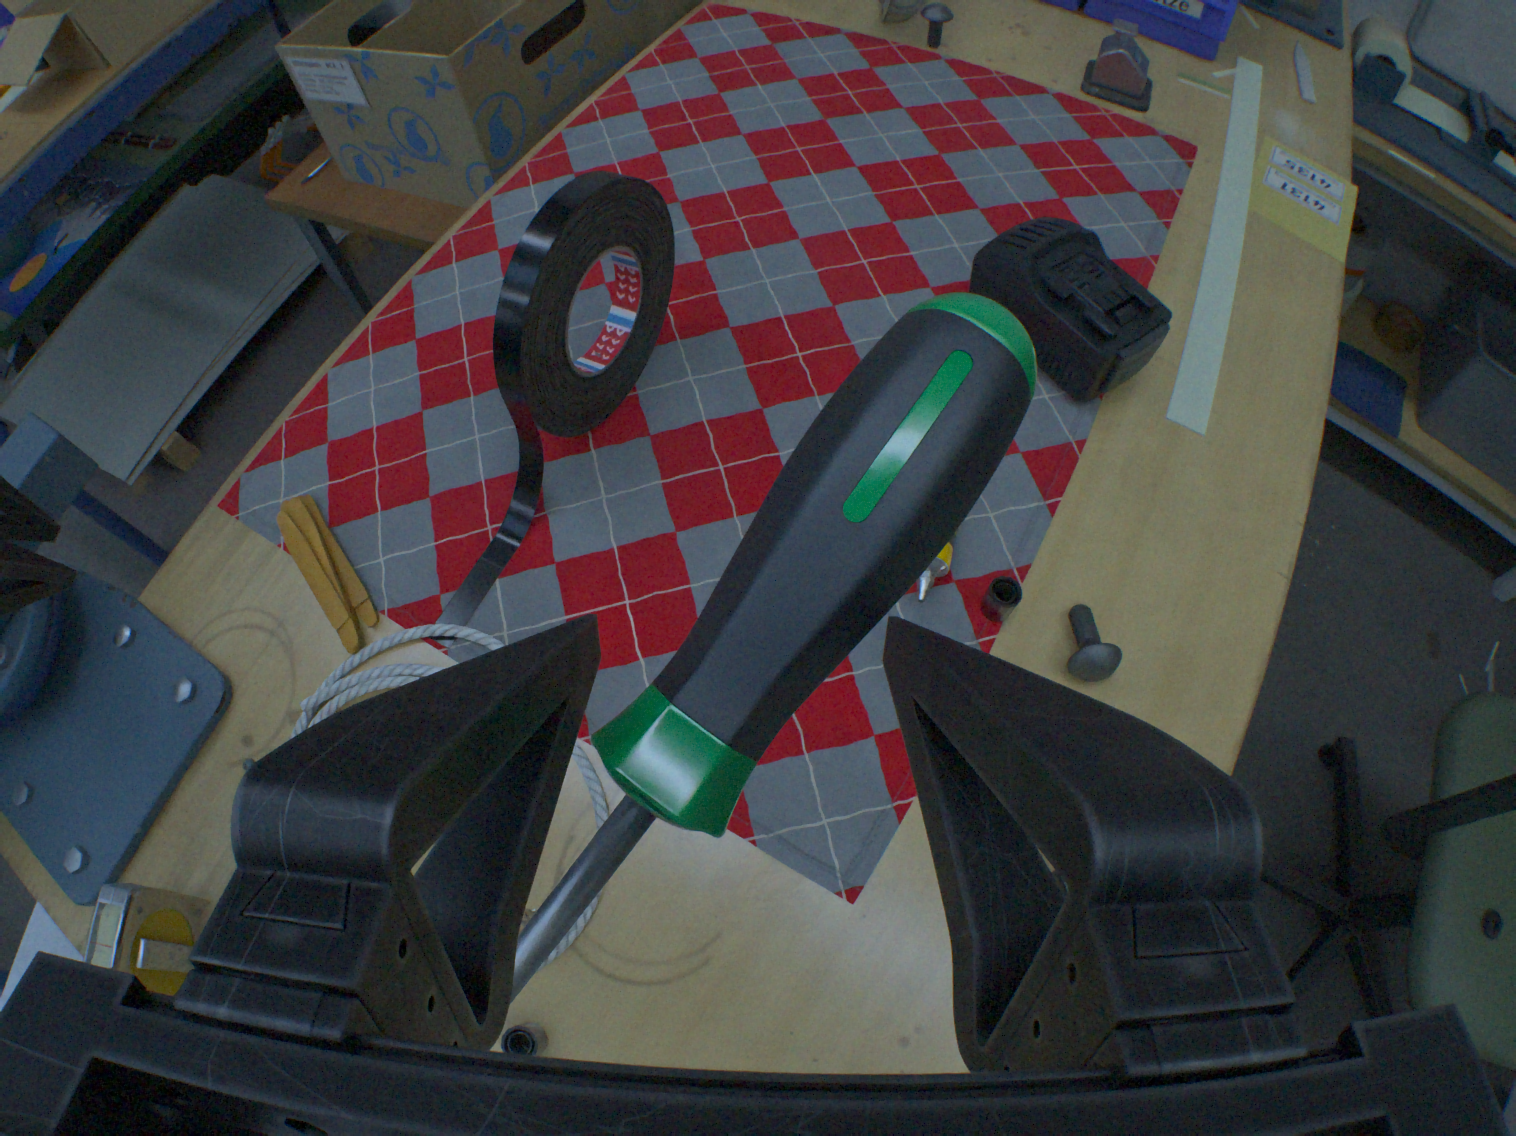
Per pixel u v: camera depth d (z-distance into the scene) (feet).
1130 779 0.236
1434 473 3.484
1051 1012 0.241
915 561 0.425
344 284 3.372
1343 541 4.020
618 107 2.104
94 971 0.232
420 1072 0.205
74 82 2.596
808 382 1.651
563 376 1.448
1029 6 2.094
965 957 0.332
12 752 1.633
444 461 1.727
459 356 1.830
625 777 0.422
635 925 1.341
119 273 4.841
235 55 6.381
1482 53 2.146
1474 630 3.656
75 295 6.859
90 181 6.069
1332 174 1.680
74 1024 0.215
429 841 0.278
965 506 0.426
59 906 1.522
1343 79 1.838
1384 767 3.550
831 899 1.304
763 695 0.423
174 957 1.319
